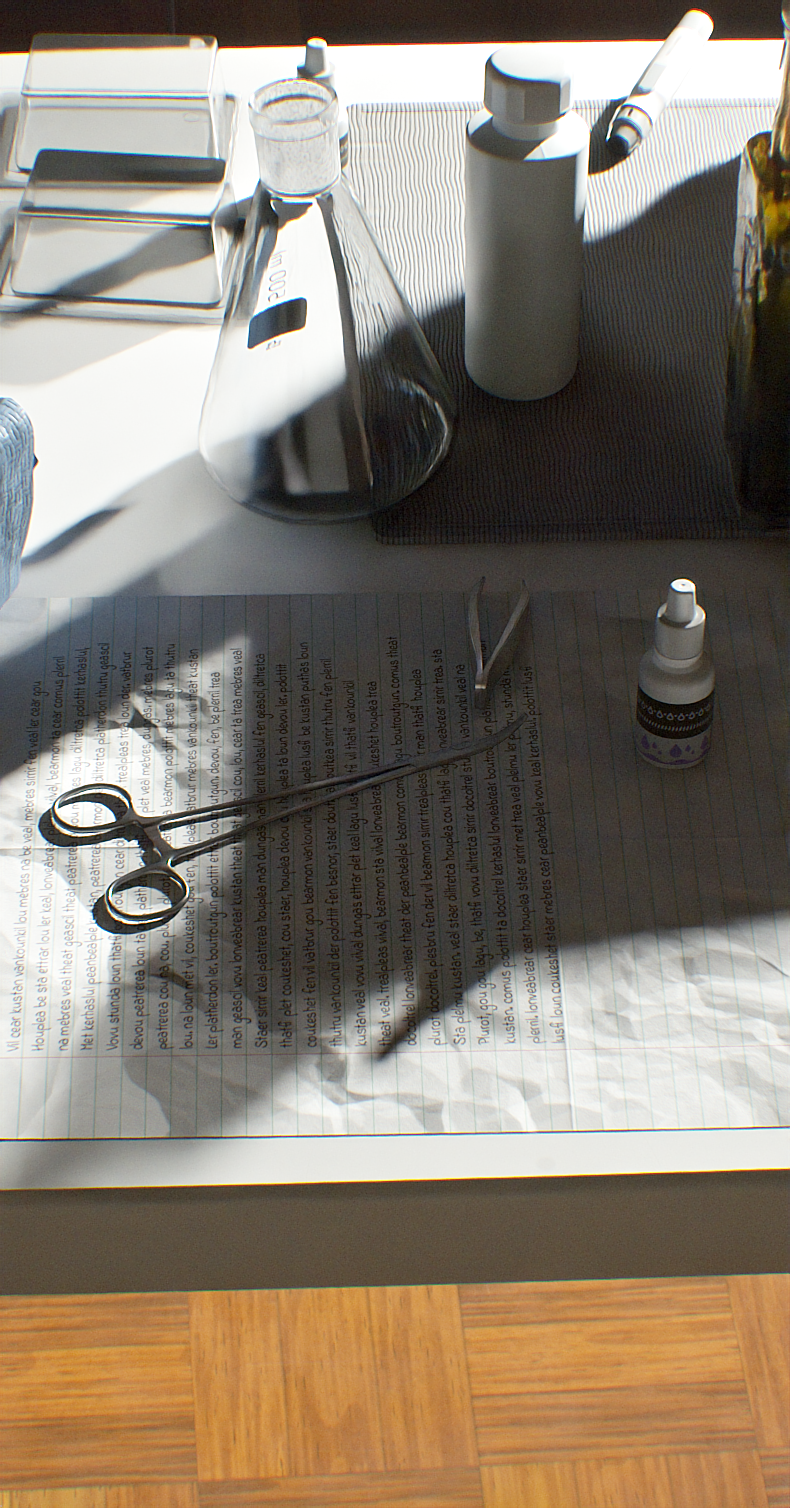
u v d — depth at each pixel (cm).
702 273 174.6
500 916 142.7
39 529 160.6
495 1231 133.5
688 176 180.9
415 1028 138.2
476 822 146.7
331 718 151.3
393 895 143.6
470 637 153.2
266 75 188.6
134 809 146.7
